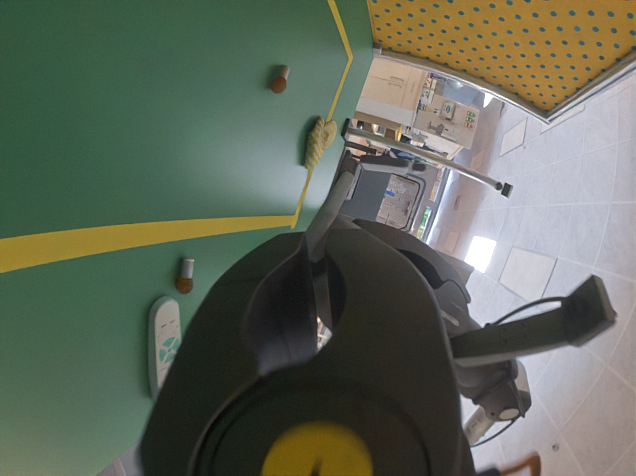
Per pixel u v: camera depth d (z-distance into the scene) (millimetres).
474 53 472
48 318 125
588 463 521
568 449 759
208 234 319
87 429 166
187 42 158
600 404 709
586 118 1451
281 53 287
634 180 826
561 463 736
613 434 471
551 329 117
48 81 72
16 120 63
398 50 625
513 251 2912
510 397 206
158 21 120
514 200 3261
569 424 891
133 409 248
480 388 218
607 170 1176
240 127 291
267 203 447
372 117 2965
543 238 2223
